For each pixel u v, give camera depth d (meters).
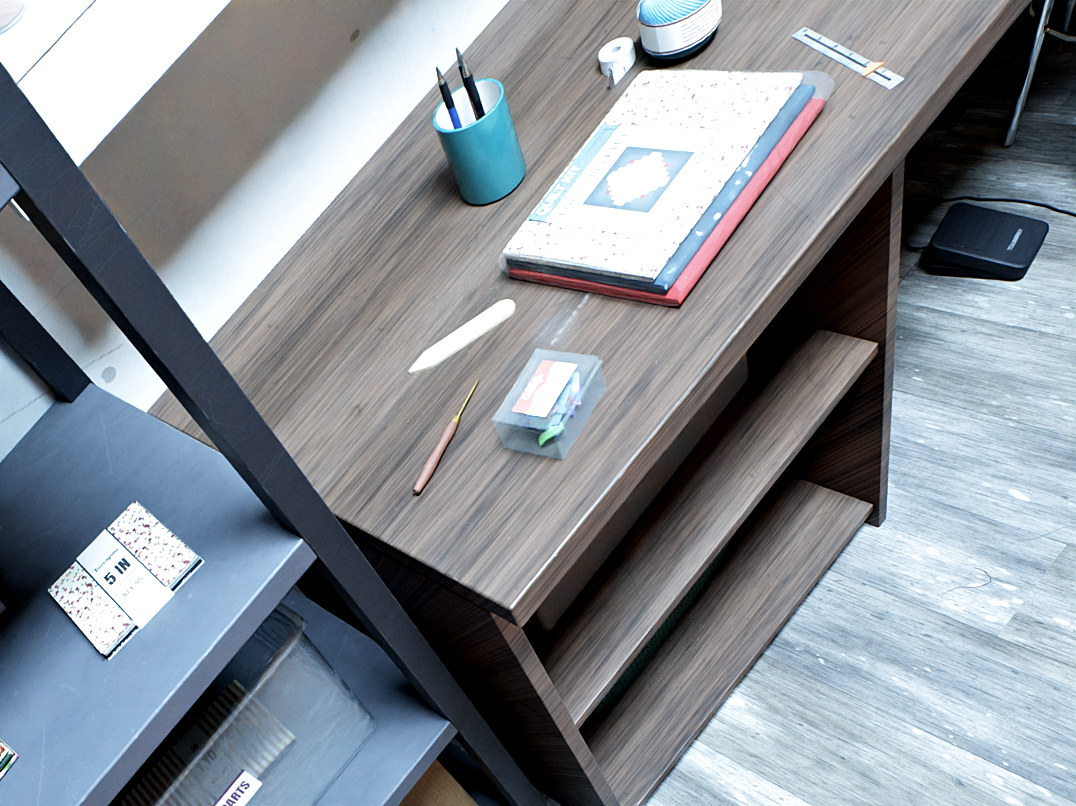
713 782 1.452
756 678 1.496
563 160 1.063
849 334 1.227
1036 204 1.657
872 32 0.947
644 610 1.178
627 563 1.219
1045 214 1.644
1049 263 1.599
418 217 1.131
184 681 0.815
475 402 0.953
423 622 1.103
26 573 0.978
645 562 1.208
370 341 1.066
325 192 1.219
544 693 1.019
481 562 0.860
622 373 0.888
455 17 1.223
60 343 1.085
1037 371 1.523
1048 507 1.421
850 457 1.425
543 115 1.115
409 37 1.193
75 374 1.073
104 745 0.818
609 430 0.865
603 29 1.140
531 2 1.233
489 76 1.199
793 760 1.416
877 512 1.489
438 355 1.003
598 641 1.186
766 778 1.421
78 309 1.080
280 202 1.184
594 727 1.511
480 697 1.247
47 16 0.778
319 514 0.823
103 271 0.598
